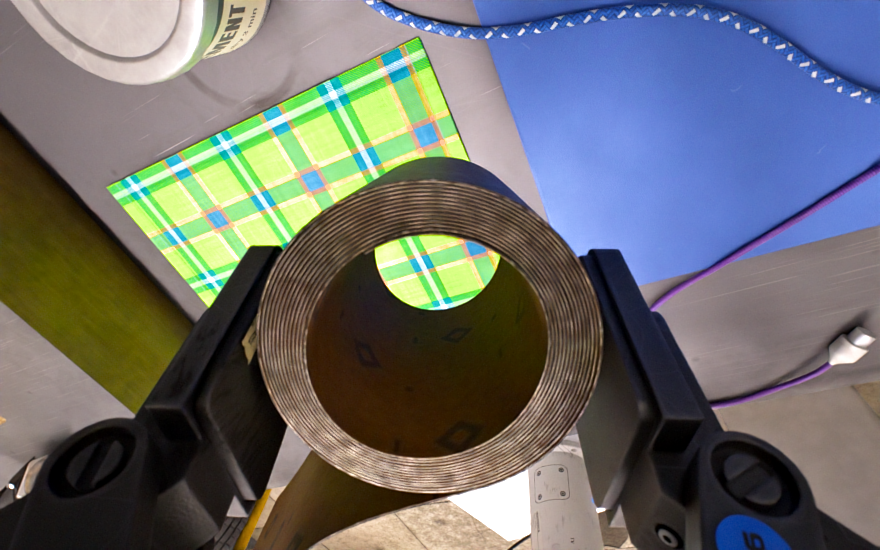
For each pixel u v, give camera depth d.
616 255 0.084
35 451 0.536
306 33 0.244
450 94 0.253
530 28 0.222
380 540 2.457
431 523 2.291
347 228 0.068
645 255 0.291
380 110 0.260
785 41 0.214
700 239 0.280
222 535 1.670
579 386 0.075
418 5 0.231
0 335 0.421
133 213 0.322
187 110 0.277
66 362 0.432
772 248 0.278
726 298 0.306
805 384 0.339
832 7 0.208
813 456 1.137
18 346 0.427
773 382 0.342
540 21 0.221
